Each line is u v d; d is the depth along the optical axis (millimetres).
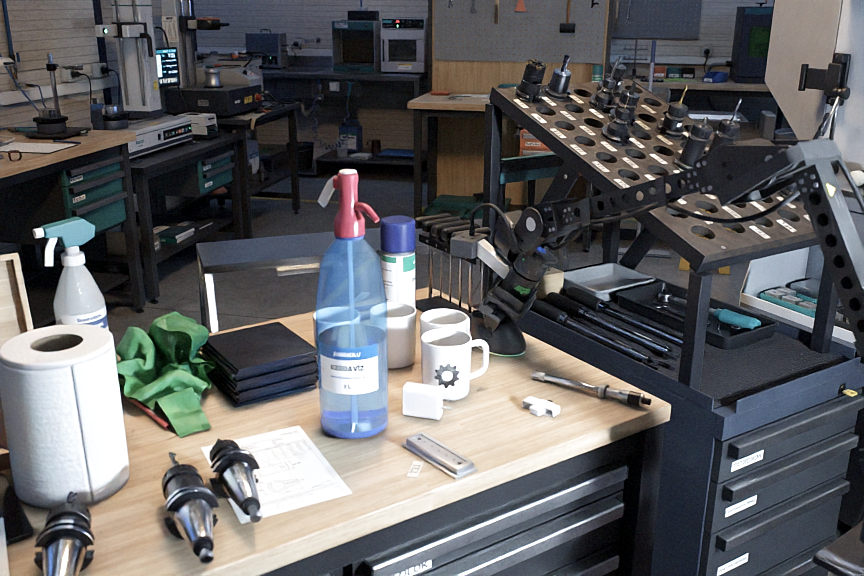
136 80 4577
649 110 2035
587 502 1363
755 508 1684
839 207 1027
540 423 1303
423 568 1195
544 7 5432
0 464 1160
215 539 1020
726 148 1092
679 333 1923
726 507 1626
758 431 1612
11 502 1077
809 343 1869
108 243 4553
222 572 973
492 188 2038
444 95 5635
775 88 2607
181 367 1381
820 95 2295
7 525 1030
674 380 1630
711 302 2043
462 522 1210
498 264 1525
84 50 4871
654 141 1892
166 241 4784
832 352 1825
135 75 4569
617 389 1418
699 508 1632
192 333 1389
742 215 1680
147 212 4268
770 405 1610
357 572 1129
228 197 5464
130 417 1313
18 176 3361
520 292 1506
